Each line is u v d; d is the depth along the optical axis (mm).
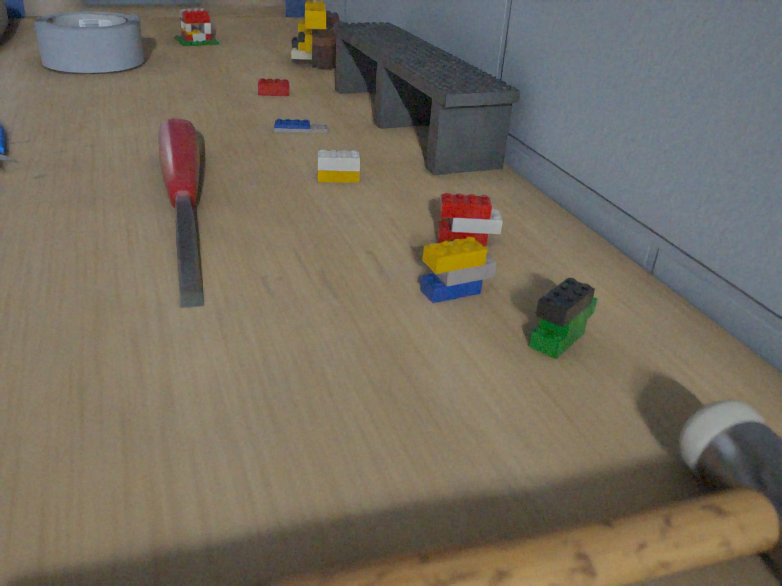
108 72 765
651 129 425
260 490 267
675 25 396
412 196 520
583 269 438
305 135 624
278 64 842
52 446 280
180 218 443
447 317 380
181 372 325
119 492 262
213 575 234
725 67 367
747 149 361
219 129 624
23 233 433
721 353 367
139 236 439
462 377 335
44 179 506
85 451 279
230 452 283
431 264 385
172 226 454
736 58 360
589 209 495
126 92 705
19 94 678
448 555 216
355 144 612
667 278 429
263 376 327
